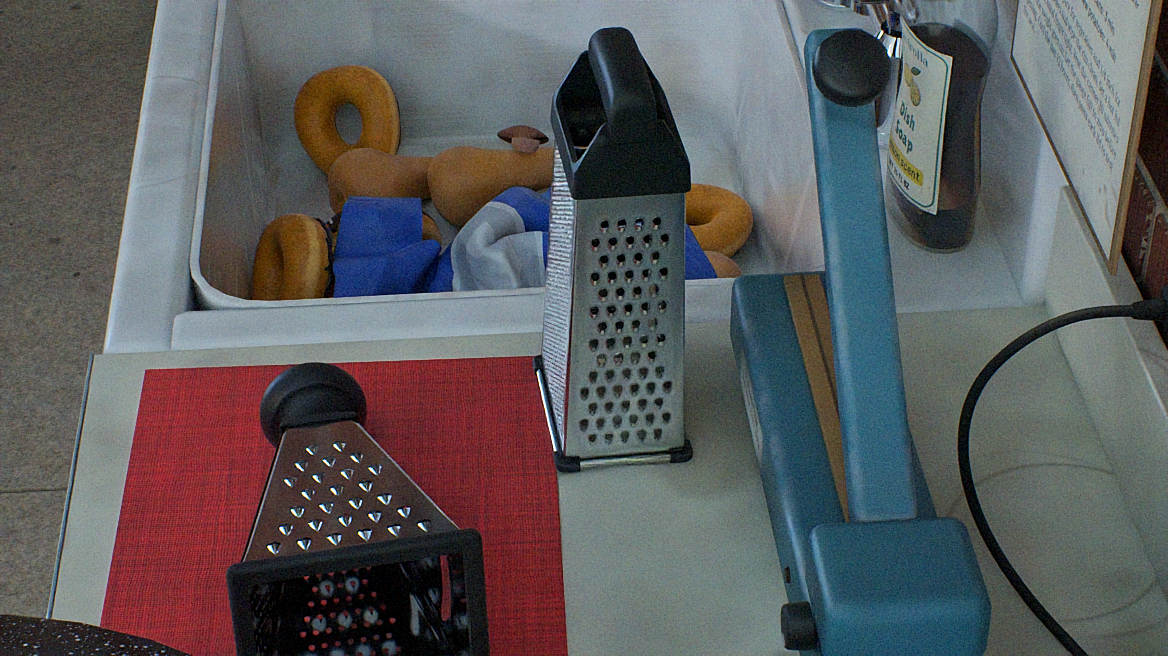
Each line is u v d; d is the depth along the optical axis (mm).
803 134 1616
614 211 1183
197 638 1164
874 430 1100
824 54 1115
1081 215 1320
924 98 1393
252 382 1338
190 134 1571
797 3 1720
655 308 1221
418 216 1702
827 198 1133
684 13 1900
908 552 1069
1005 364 1351
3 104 3382
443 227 1839
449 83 1918
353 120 1930
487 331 1385
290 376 1248
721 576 1202
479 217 1662
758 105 1800
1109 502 1249
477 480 1265
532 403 1321
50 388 2820
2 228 3112
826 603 1049
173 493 1257
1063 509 1245
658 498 1254
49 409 2786
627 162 1164
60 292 2988
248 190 1750
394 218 1696
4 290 2992
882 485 1093
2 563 2559
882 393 1105
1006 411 1315
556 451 1275
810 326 1278
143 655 801
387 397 1326
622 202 1180
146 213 1489
